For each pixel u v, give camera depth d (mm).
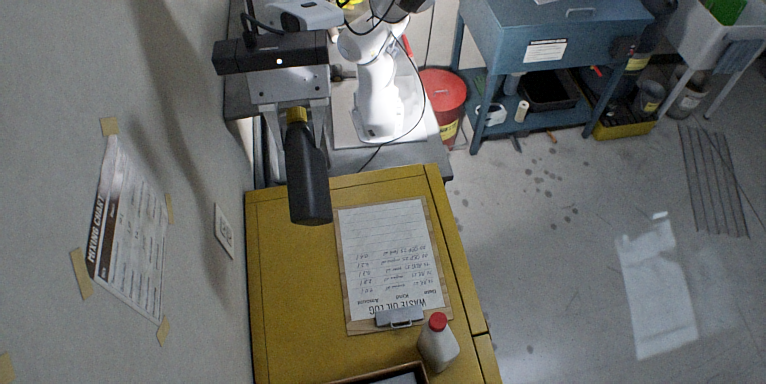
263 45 450
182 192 653
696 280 2114
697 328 1975
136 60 534
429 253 996
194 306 619
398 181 1106
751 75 3012
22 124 293
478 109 2504
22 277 270
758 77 3004
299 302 940
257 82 570
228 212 918
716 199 2386
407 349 887
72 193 355
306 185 616
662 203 2372
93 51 419
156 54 610
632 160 2536
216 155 890
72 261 337
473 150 2504
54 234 319
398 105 1474
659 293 2083
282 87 578
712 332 1959
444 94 2226
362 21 1171
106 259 396
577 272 2156
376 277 966
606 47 1982
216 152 893
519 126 2439
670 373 1864
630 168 2504
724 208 2351
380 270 975
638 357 1914
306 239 1021
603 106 2379
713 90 2895
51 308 297
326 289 956
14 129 283
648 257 2193
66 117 358
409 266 980
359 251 999
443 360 762
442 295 943
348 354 881
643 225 2297
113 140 447
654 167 2509
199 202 730
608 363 1906
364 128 1423
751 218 2312
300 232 1030
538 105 2419
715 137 2649
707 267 2152
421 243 1010
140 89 539
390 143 1441
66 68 364
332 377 856
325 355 879
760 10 2135
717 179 2464
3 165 267
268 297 945
